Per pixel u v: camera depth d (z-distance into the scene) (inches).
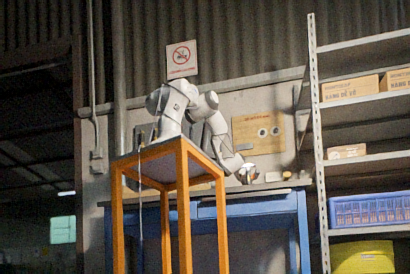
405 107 62.32
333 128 68.27
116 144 89.83
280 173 81.85
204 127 86.75
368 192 78.10
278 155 83.45
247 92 85.97
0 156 291.71
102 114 96.21
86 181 96.30
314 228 80.71
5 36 106.58
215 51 88.58
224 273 52.90
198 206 64.29
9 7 105.57
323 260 58.16
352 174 67.05
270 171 83.77
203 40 89.56
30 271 237.39
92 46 94.50
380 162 60.87
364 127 67.94
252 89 85.69
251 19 87.53
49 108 228.03
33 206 392.43
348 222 59.80
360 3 80.41
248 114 85.13
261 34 85.79
